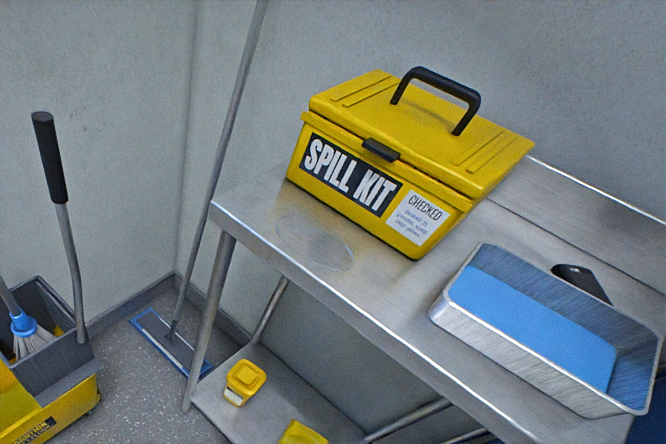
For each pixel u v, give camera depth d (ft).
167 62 2.629
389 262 1.545
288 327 3.813
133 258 4.032
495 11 1.539
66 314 2.715
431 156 1.302
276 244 1.535
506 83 1.638
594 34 1.393
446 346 1.337
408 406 3.222
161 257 4.415
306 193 1.743
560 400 1.240
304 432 3.581
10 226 2.687
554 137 1.627
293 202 1.696
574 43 1.439
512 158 1.352
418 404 3.123
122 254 3.845
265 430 3.624
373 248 1.582
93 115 2.523
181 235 4.277
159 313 4.874
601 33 1.381
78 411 3.575
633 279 1.643
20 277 3.099
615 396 1.232
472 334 1.302
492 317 1.407
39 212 2.774
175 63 2.679
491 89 1.684
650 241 1.542
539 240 1.727
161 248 4.276
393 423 3.240
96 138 2.665
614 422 1.235
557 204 1.687
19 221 2.710
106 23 2.170
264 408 3.748
